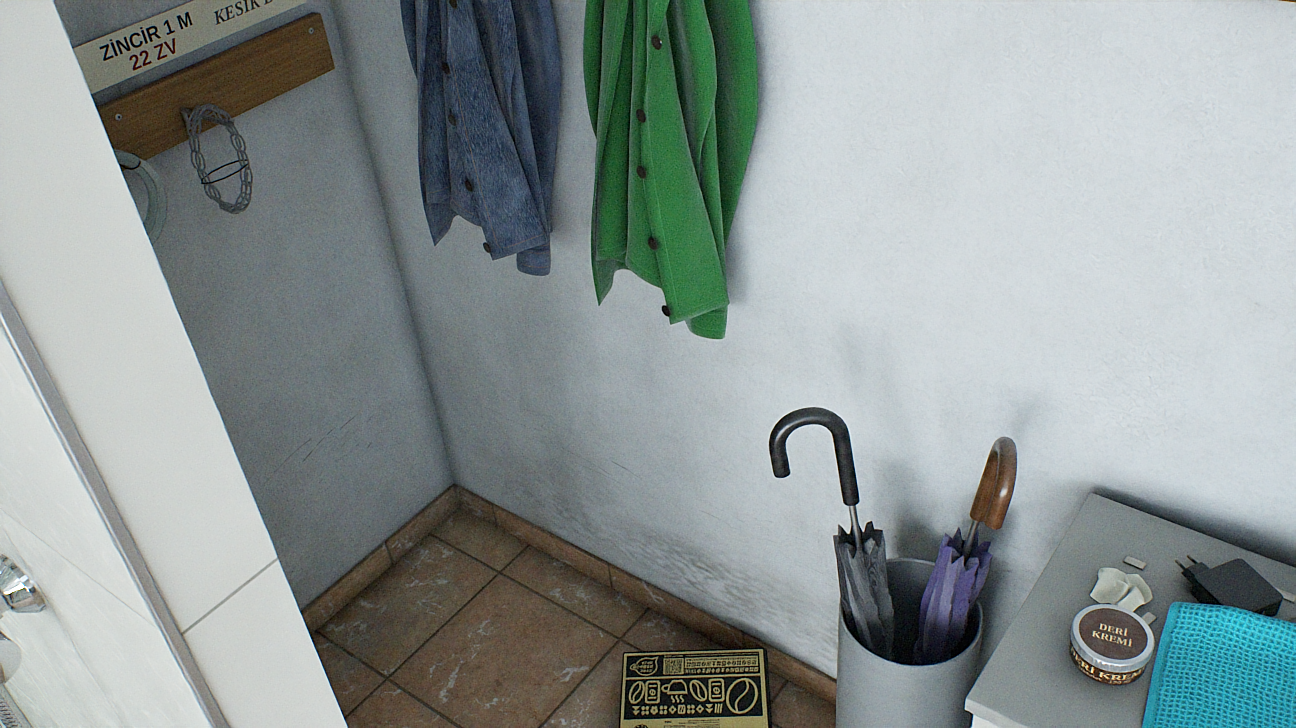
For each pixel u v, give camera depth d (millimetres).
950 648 1639
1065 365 1422
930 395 1587
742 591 2135
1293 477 1311
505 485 2479
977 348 1493
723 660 2103
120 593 851
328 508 2320
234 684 890
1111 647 1230
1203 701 1186
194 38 1756
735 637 2217
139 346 729
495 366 2244
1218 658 1226
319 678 968
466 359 2297
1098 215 1287
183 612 826
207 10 1759
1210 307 1263
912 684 1537
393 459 2433
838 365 1665
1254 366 1268
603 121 1446
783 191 1553
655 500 2150
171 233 1835
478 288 2134
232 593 859
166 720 1012
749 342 1756
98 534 795
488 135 1634
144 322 727
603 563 2381
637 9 1352
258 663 904
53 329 679
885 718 1599
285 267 2042
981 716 1241
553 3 1627
